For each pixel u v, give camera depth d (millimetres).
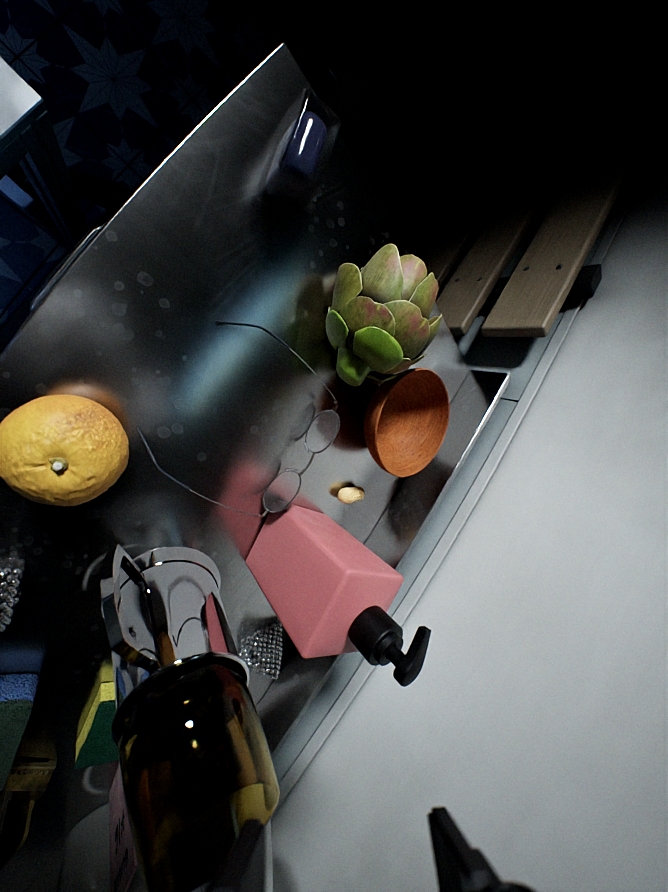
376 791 268
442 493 369
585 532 269
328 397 307
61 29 591
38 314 168
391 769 270
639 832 163
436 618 319
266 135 206
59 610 218
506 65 823
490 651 272
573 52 683
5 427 142
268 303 246
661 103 403
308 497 328
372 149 668
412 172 748
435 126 746
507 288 419
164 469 237
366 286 219
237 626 323
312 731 335
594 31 669
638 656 206
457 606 312
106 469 168
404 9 1014
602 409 309
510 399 389
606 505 268
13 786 211
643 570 228
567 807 189
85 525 214
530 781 208
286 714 347
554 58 870
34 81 597
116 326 193
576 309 382
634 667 204
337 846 261
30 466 143
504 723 237
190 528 263
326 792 293
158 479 236
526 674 245
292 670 374
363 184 261
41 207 593
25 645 210
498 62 794
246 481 281
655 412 274
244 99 192
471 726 250
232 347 240
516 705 239
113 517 224
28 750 229
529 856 187
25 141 262
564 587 259
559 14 1090
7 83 226
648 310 322
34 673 218
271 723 353
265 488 295
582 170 436
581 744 202
